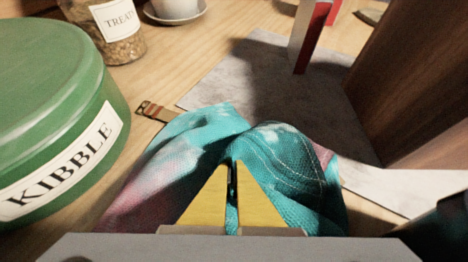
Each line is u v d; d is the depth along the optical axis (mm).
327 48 319
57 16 303
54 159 135
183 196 139
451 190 179
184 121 210
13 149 112
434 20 144
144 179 142
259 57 299
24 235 153
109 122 173
